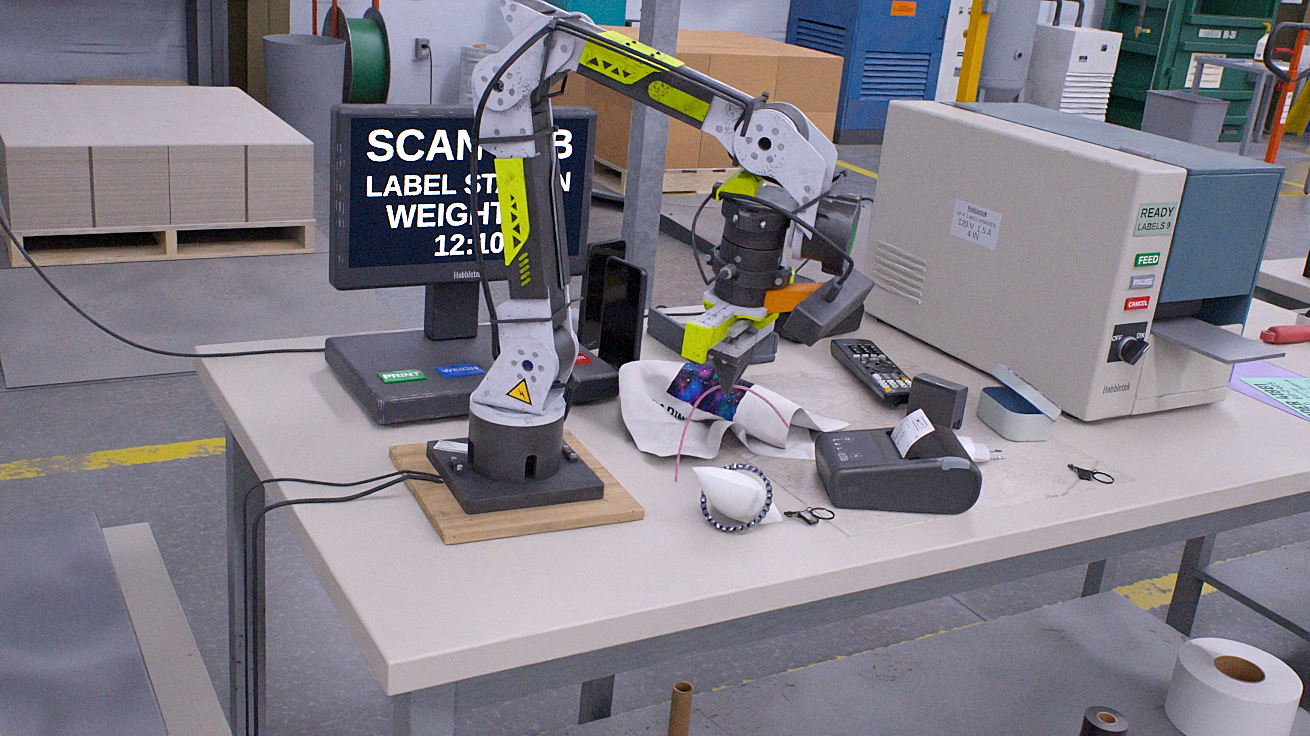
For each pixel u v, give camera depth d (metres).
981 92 9.305
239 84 7.329
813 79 6.525
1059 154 1.620
